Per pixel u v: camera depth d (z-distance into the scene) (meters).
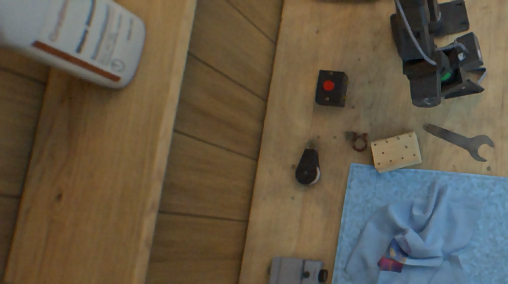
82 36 0.553
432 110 1.197
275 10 1.207
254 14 1.115
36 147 0.625
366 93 1.203
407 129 1.191
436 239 1.134
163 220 0.879
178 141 0.900
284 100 1.201
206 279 1.023
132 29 0.620
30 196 0.617
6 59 0.586
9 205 0.605
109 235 0.610
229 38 1.028
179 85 0.653
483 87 1.205
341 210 1.164
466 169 1.177
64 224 0.612
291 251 1.151
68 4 0.530
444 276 1.136
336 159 1.181
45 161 0.623
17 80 0.601
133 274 0.603
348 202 1.163
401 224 1.125
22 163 0.616
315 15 1.230
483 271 1.141
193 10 0.667
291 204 1.166
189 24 0.661
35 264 0.605
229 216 1.087
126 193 0.617
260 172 1.177
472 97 1.201
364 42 1.221
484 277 1.139
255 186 1.172
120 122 0.629
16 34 0.489
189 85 0.916
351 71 1.210
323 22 1.228
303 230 1.158
